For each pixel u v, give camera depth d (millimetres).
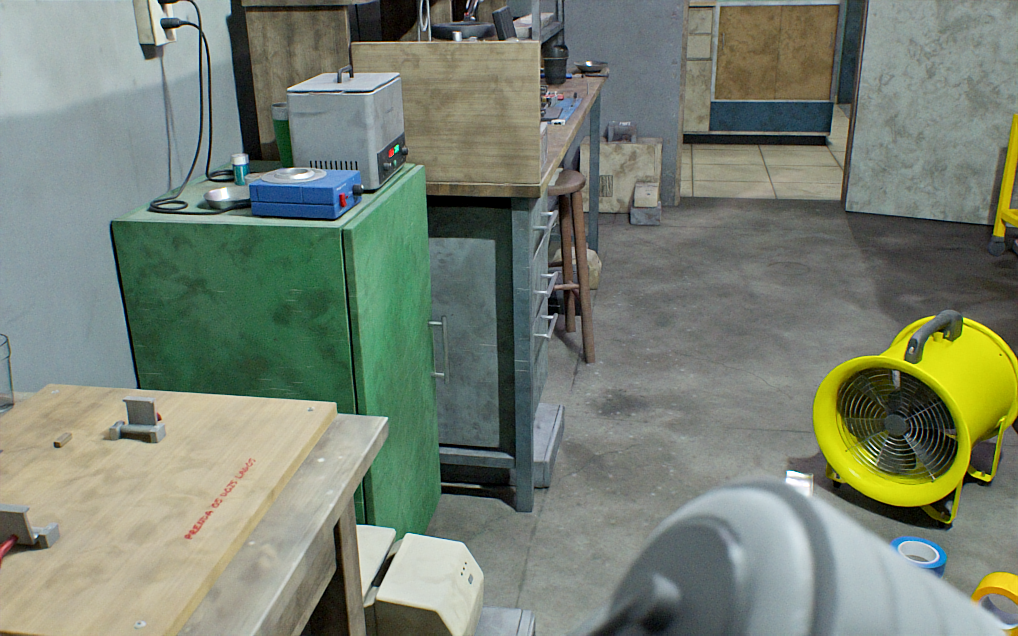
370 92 1774
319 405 1179
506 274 2235
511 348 2302
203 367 1776
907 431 2310
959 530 2295
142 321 1764
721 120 6474
